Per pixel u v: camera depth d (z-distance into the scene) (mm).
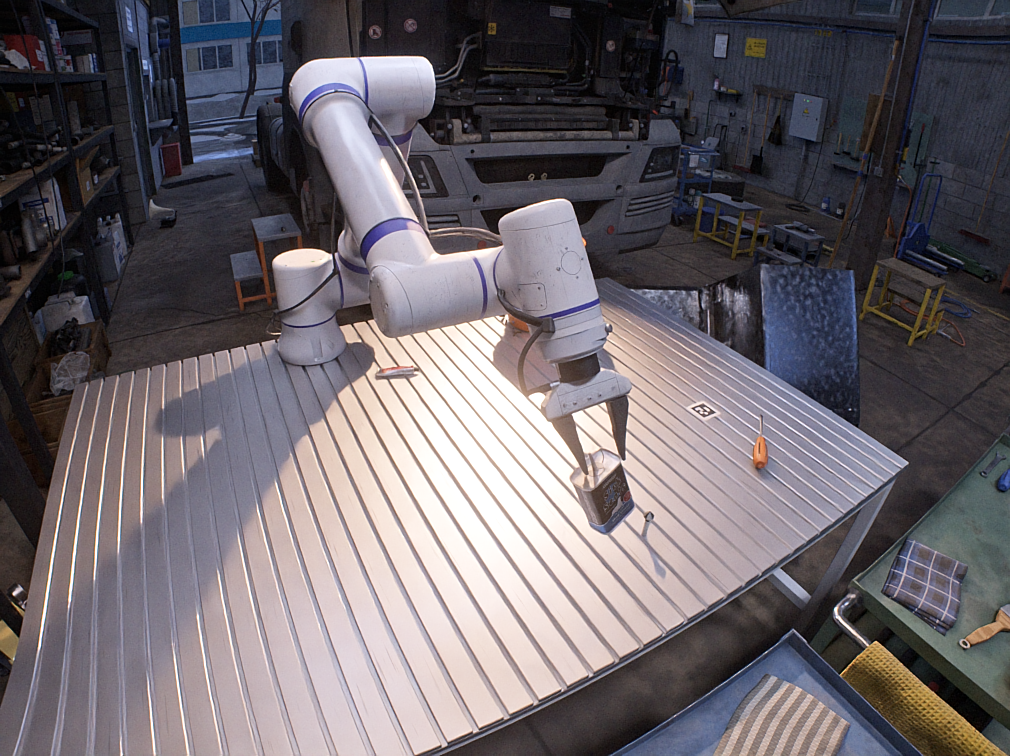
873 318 4031
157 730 636
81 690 653
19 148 2267
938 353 3554
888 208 4176
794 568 1917
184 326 3464
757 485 1145
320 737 660
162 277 4234
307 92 927
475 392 1430
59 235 2590
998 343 3794
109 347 3075
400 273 710
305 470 1143
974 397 3021
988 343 3778
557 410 723
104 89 4180
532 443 1257
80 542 901
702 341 1728
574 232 678
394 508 1064
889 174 3959
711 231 5637
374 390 1435
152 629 770
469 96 2852
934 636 768
